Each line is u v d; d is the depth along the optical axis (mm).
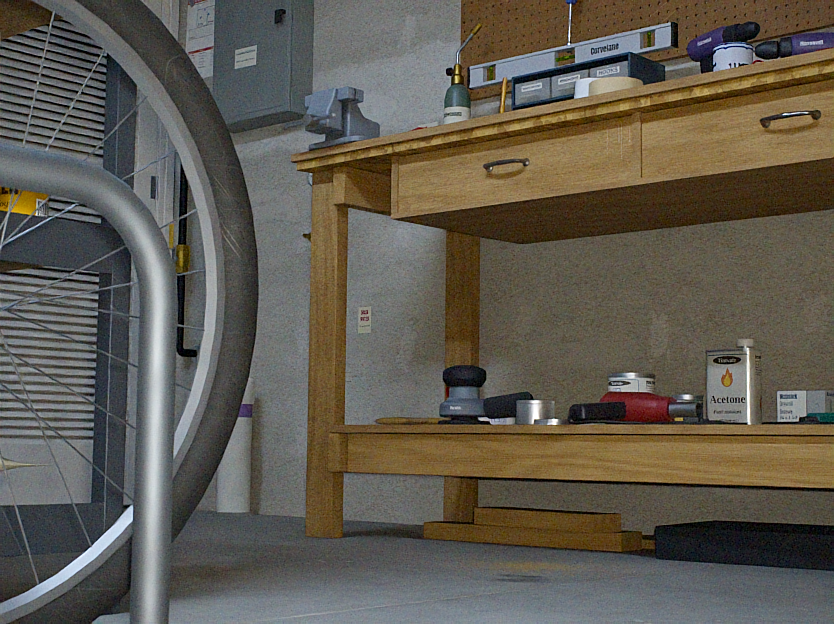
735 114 2462
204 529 3348
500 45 3565
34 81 4528
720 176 2497
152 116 4455
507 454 2763
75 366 4184
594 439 2623
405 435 2956
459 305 3531
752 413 2860
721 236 3107
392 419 3083
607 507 3256
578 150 2691
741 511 3018
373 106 3901
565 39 3422
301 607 1789
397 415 3740
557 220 3007
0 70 4048
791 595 2010
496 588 2056
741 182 2551
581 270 3363
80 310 4219
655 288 3215
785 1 3018
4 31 1958
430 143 2915
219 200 1330
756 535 2509
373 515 3771
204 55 4445
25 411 4058
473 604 1847
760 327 3023
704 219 2970
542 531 2926
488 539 3011
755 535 2510
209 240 1335
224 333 1351
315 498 3128
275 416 4075
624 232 3164
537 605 1844
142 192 4407
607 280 3309
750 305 3044
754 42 3084
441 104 3724
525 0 3520
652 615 1751
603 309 3310
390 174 3233
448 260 3569
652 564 2510
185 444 1327
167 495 1074
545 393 3407
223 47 4231
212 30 4429
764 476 2377
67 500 4132
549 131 2744
